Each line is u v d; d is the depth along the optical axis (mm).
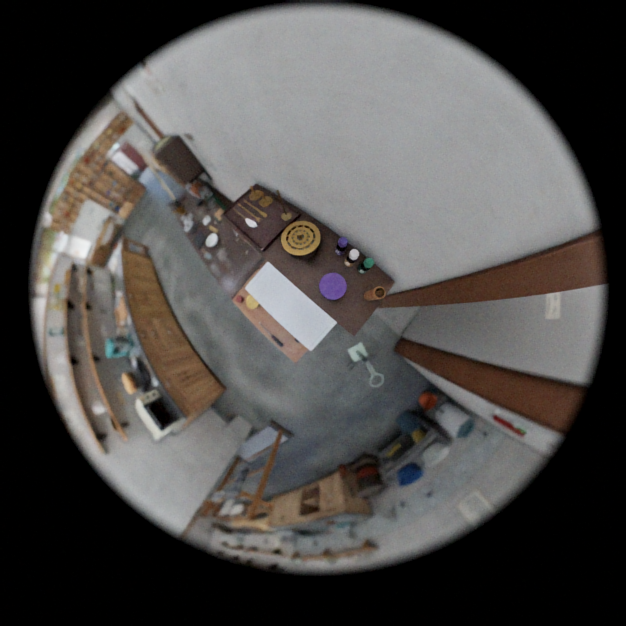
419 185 126
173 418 629
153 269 1827
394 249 271
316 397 1519
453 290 197
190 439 721
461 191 89
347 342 1633
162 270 1846
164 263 1869
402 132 82
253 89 84
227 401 1491
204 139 301
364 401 1493
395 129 84
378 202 201
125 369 633
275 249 385
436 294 248
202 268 1820
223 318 1695
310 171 236
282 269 376
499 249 88
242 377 1564
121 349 618
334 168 195
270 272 582
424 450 799
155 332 1104
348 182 206
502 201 56
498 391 281
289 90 81
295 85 72
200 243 999
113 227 1960
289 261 379
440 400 1268
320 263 377
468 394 544
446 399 1244
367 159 143
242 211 406
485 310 676
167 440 493
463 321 849
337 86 62
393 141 98
